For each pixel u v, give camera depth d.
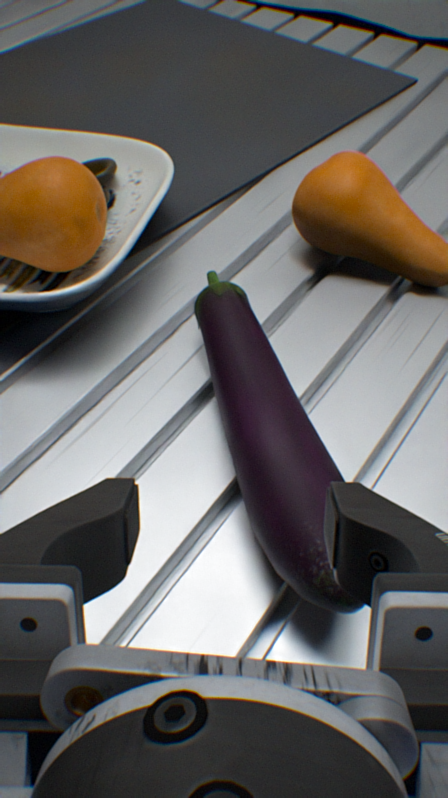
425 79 0.649
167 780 0.074
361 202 0.412
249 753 0.077
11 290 0.411
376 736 0.092
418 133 0.578
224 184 0.518
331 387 0.379
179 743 0.079
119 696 0.090
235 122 0.587
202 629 0.286
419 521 0.162
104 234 0.422
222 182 0.520
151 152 0.471
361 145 0.566
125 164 0.481
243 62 0.671
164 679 0.095
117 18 0.754
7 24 0.756
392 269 0.431
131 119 0.592
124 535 0.172
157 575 0.304
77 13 0.776
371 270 0.451
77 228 0.381
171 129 0.579
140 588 0.299
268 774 0.075
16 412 0.369
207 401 0.389
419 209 0.499
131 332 0.412
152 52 0.690
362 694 0.095
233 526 0.319
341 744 0.084
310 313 0.422
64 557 0.156
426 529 0.158
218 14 0.760
